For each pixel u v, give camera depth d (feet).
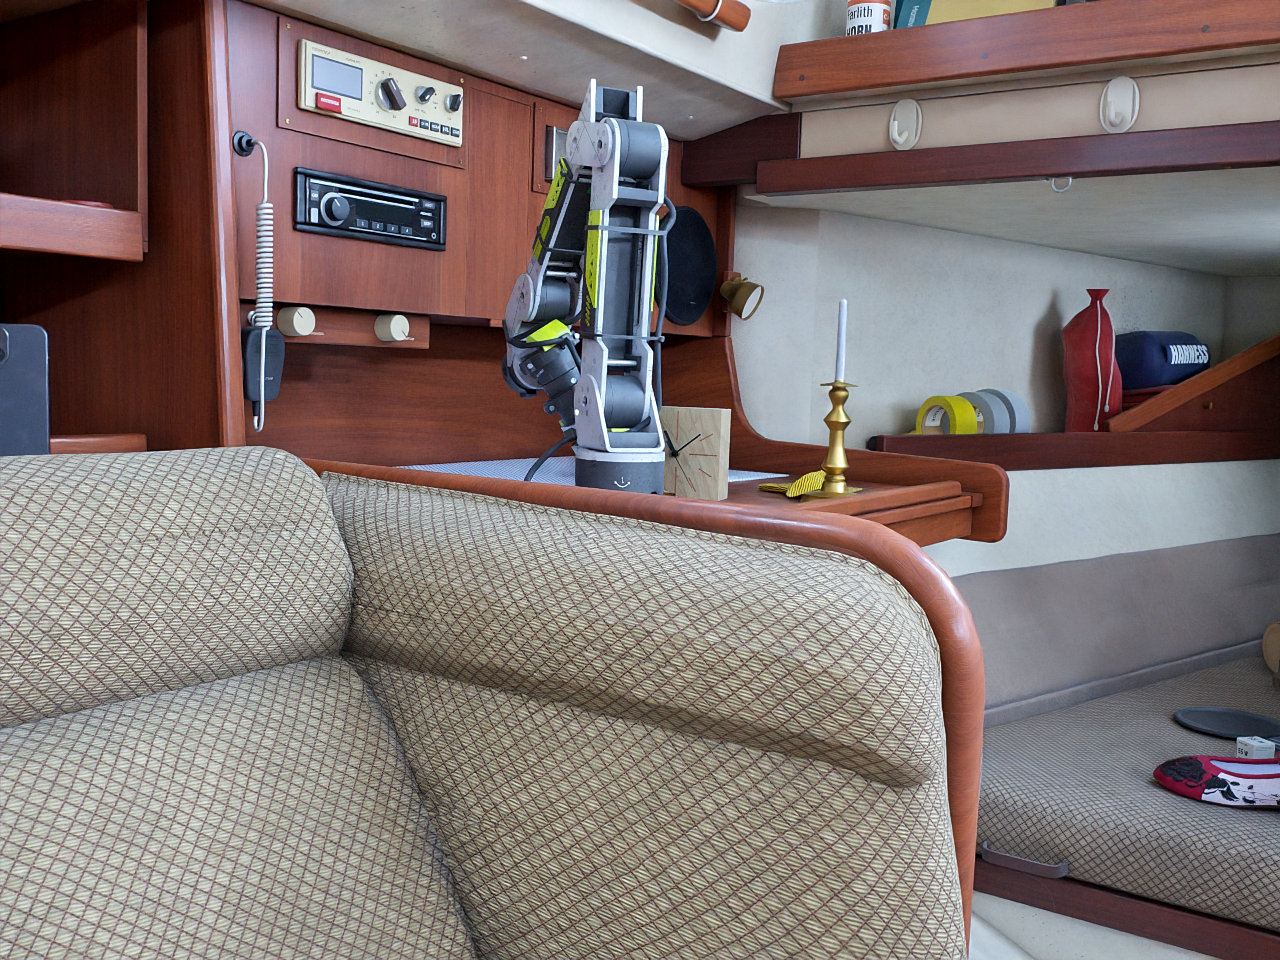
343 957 2.694
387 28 4.749
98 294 4.689
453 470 6.280
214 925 2.541
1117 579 7.510
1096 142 5.483
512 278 5.708
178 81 4.329
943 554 6.622
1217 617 8.071
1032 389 8.781
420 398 6.539
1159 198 6.328
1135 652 7.311
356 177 4.881
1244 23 4.962
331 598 3.222
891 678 2.476
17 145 4.777
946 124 5.920
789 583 2.707
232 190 4.290
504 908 2.944
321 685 3.183
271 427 5.748
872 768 2.500
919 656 2.545
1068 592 7.142
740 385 7.286
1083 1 6.053
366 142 4.892
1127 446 8.155
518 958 2.922
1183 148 5.279
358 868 2.859
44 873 2.381
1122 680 7.105
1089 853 4.918
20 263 4.996
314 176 4.687
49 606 2.593
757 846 2.603
